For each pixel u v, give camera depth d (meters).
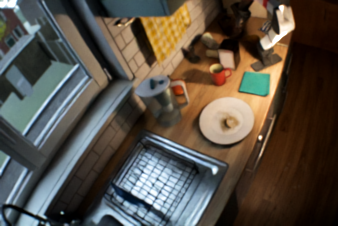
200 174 0.900
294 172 1.590
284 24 0.799
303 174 1.550
